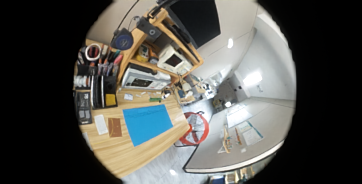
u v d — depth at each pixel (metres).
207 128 1.163
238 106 3.162
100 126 0.164
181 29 0.446
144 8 0.283
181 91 0.924
